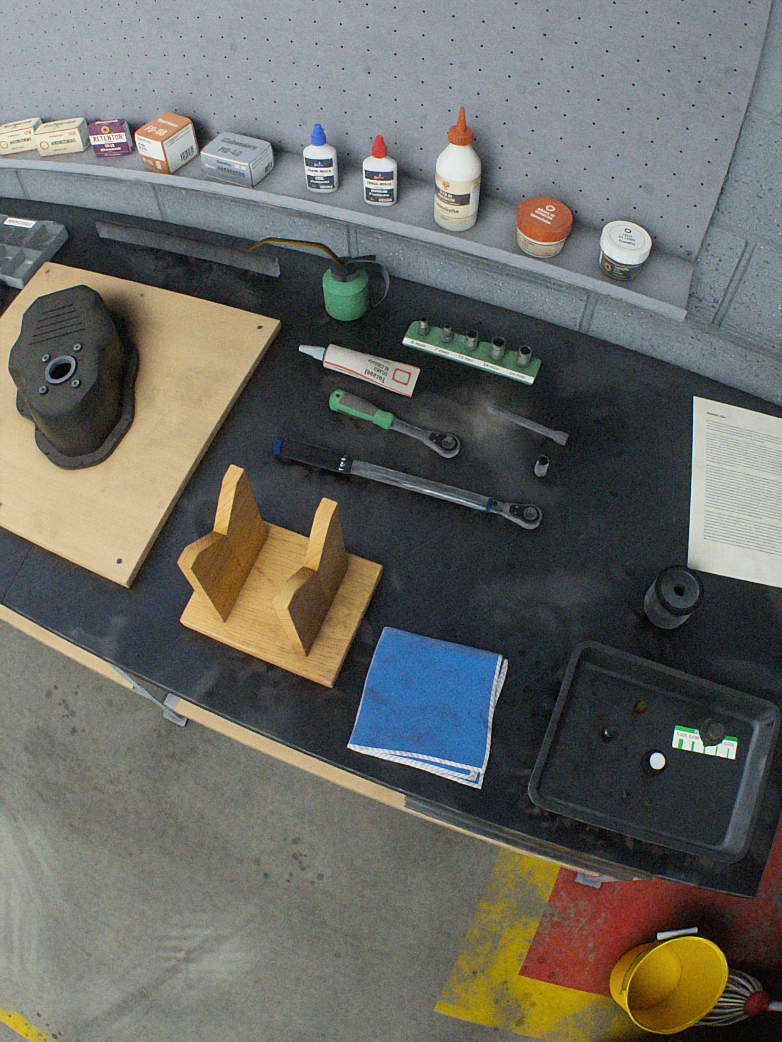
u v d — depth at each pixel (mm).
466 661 924
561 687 880
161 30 892
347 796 1684
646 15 659
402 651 934
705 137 775
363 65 872
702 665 929
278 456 1074
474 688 913
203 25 871
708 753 870
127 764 1705
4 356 1150
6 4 849
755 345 1056
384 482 1044
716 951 1285
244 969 1481
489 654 925
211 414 1086
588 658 923
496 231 968
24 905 1510
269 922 1539
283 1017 1425
